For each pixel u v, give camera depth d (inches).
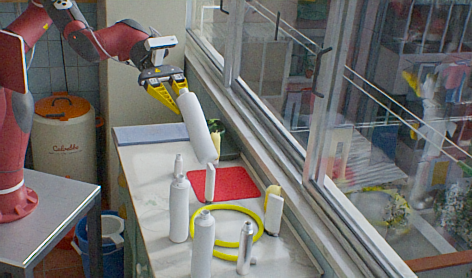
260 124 83.31
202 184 74.24
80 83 123.48
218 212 69.01
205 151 56.18
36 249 61.72
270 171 72.08
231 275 58.87
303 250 63.71
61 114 109.87
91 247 77.48
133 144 82.52
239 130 82.45
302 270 60.58
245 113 85.24
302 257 62.57
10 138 63.08
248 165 79.78
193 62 106.64
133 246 80.03
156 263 59.54
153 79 60.25
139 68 62.80
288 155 74.45
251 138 79.97
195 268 56.37
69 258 110.18
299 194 67.63
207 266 56.43
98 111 127.89
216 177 76.15
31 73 119.00
